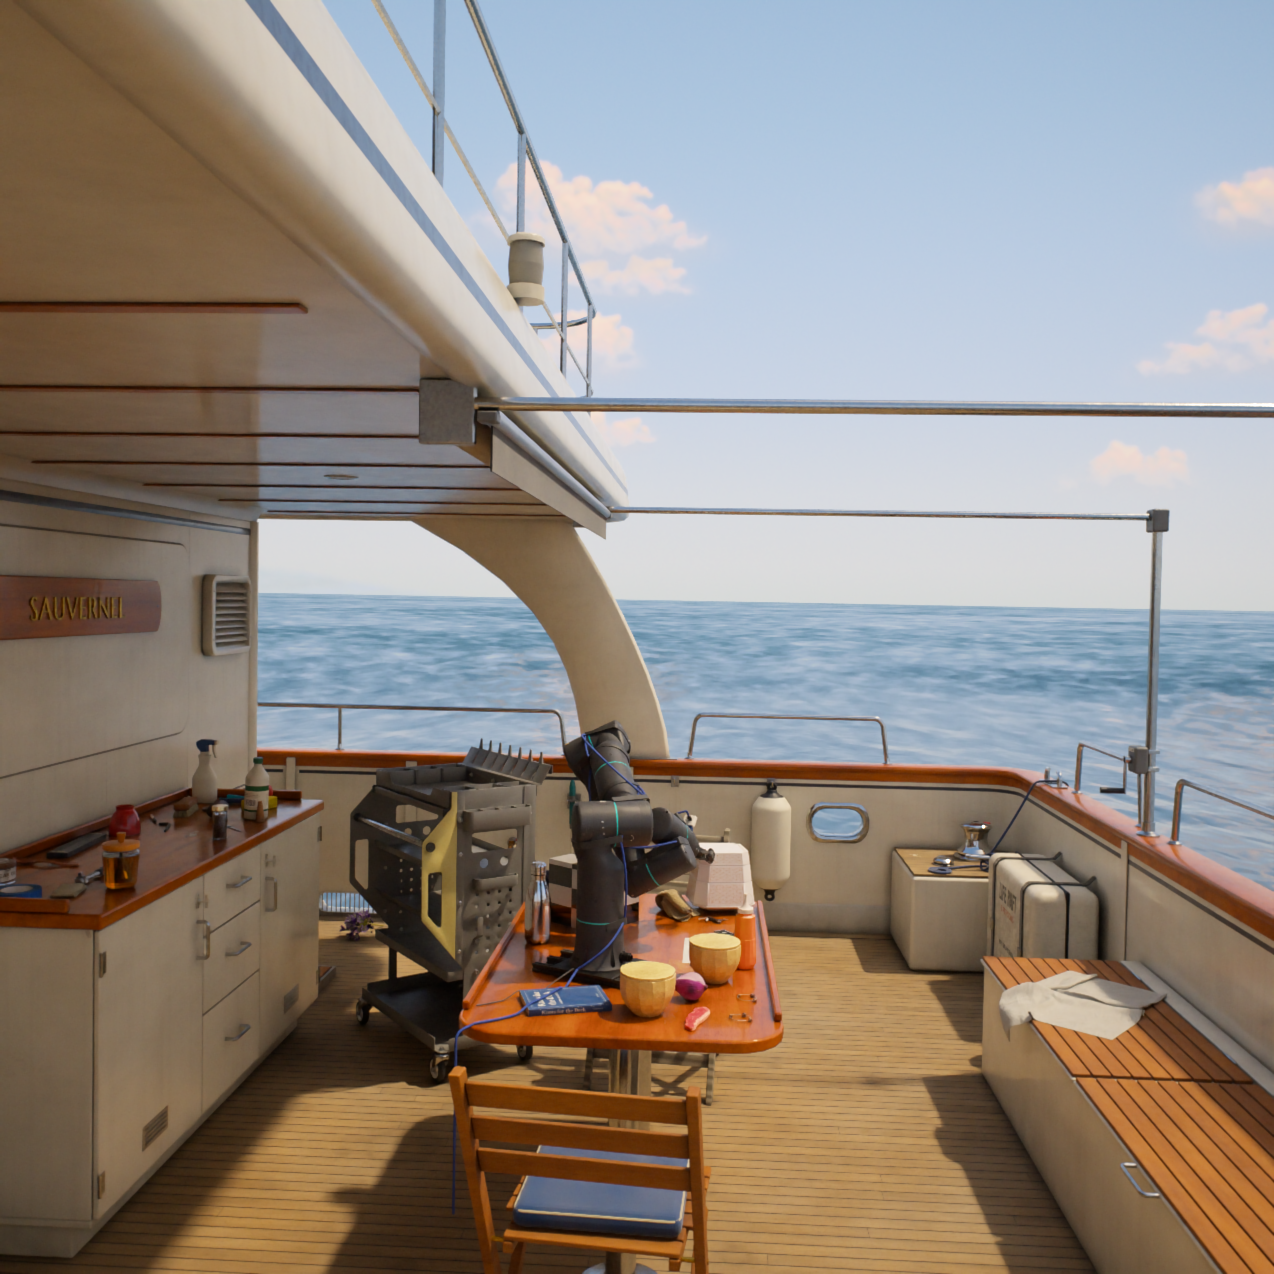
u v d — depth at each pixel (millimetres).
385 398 2301
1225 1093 3124
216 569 4985
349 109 1227
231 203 1164
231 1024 3833
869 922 6146
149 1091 3270
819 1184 3489
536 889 3322
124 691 4206
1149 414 1994
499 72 2905
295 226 1183
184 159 1048
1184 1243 2502
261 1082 4143
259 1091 4068
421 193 1547
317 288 1482
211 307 1566
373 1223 3227
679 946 3337
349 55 1272
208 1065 3659
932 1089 4189
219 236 1273
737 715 6237
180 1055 3461
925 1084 4231
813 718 6216
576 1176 2218
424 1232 3186
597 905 3016
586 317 5479
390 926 4731
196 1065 3572
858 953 5801
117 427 2782
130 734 4256
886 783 6127
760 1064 4386
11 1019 3002
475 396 2076
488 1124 2186
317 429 2753
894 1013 4960
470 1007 2810
